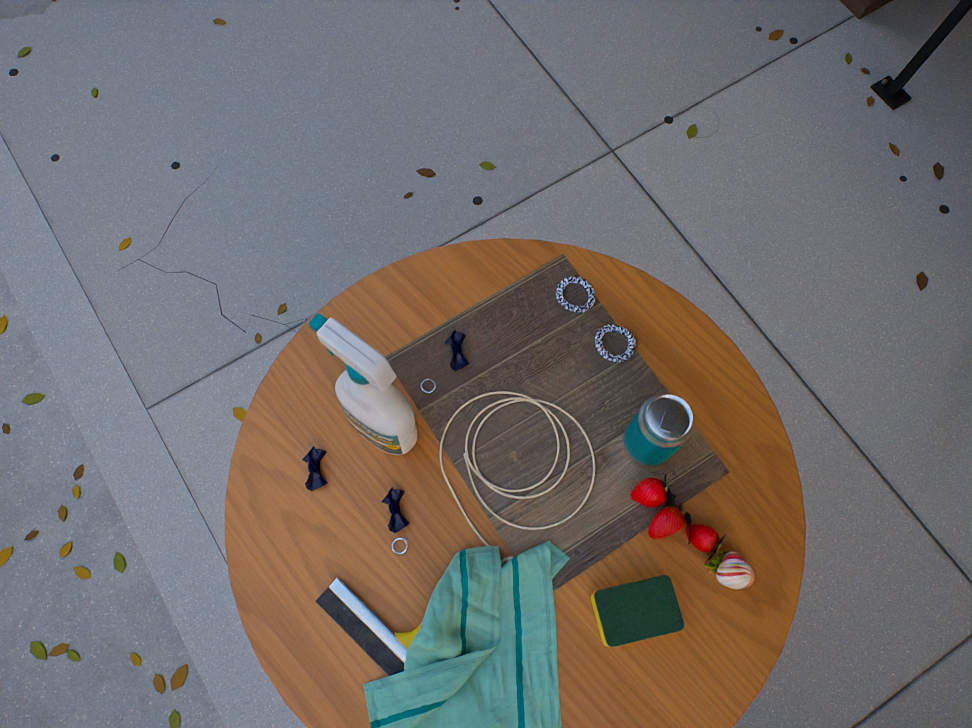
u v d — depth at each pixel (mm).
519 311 1091
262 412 1037
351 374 817
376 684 923
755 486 1012
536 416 1039
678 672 933
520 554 964
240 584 962
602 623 921
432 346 1071
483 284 1106
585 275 1113
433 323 1084
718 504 1003
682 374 1063
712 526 993
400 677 913
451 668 914
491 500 1000
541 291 1102
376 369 780
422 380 1054
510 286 1104
